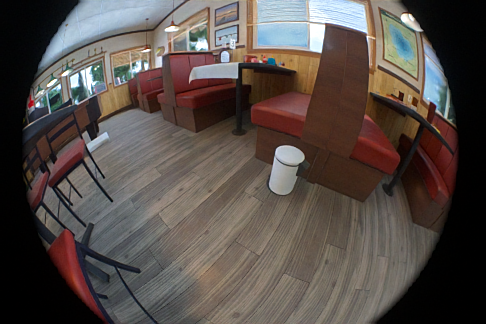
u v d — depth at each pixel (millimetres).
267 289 336
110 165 965
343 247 429
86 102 968
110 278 188
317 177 803
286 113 758
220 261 460
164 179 886
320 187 817
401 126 767
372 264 252
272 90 1847
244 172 973
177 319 159
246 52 1738
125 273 271
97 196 618
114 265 192
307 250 474
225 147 1252
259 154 1065
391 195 583
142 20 1737
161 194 768
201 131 1545
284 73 1564
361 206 614
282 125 803
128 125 1923
